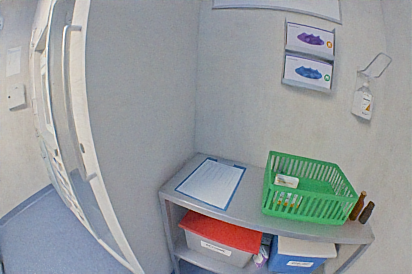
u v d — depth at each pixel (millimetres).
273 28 565
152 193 600
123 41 332
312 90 591
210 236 633
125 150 434
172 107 637
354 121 537
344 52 461
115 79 347
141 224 548
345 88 515
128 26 328
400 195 244
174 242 736
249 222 466
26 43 621
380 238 283
